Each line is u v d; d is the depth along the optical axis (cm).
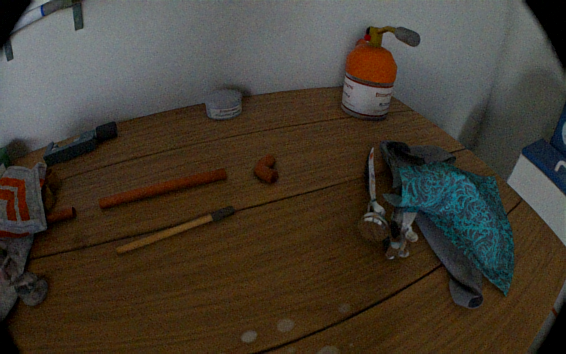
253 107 48.4
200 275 22.7
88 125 42.4
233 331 18.9
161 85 44.7
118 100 42.6
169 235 25.5
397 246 23.0
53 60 31.6
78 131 42.0
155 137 40.3
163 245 24.9
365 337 18.4
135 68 40.5
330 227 27.4
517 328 16.2
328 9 46.4
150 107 46.3
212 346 17.7
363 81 42.2
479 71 75.3
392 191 31.9
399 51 58.9
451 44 62.8
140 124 43.9
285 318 19.9
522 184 48.1
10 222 18.1
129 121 45.1
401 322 19.2
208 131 41.6
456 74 71.6
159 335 17.9
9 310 14.7
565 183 35.4
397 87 66.2
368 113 45.4
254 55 48.1
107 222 26.5
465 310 19.2
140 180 32.2
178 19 38.2
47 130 38.3
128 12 33.5
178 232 25.9
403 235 23.9
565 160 44.0
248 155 36.7
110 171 33.5
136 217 27.4
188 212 28.4
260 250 25.1
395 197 25.2
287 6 43.6
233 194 30.8
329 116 46.5
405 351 17.1
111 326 17.7
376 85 41.8
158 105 46.8
